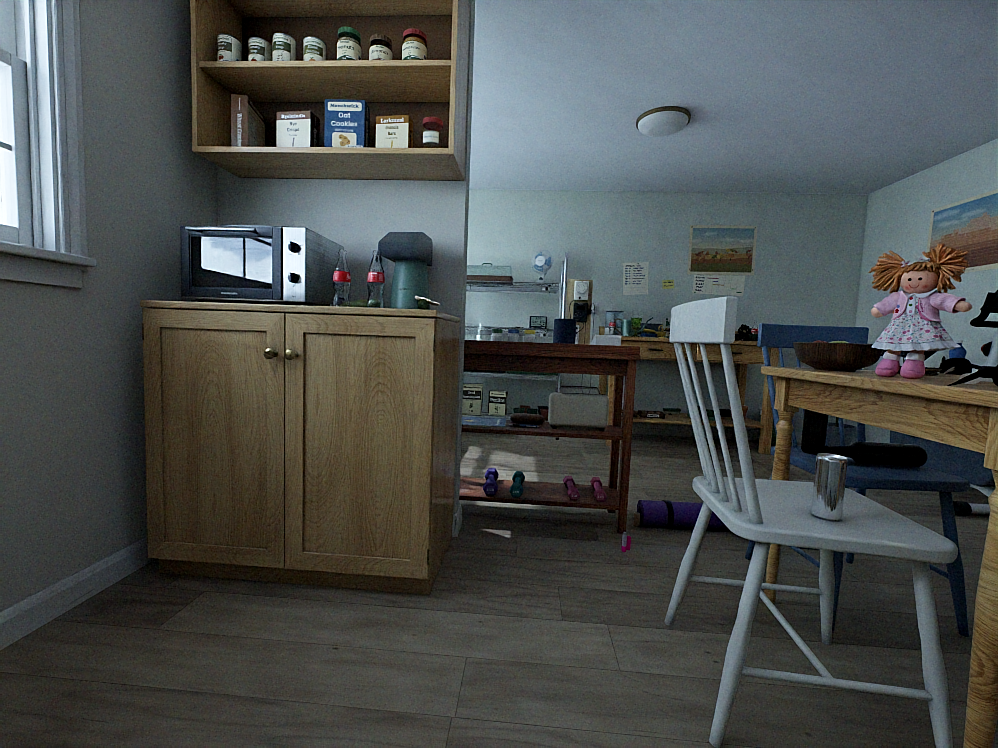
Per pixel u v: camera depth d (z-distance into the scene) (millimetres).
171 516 1392
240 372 1340
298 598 1340
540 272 3961
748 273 3828
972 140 2729
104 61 1292
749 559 1695
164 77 1501
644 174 3474
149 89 1445
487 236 3972
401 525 1338
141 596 1320
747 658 1154
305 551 1367
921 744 919
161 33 1481
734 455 3331
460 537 1790
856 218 3734
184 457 1374
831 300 3797
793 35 1878
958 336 2884
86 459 1290
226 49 1525
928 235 3133
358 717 932
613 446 2083
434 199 1713
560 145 3017
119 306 1372
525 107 2541
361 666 1075
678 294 3887
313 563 1361
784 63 2064
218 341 1338
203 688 992
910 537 860
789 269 3804
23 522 1133
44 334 1163
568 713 962
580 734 912
